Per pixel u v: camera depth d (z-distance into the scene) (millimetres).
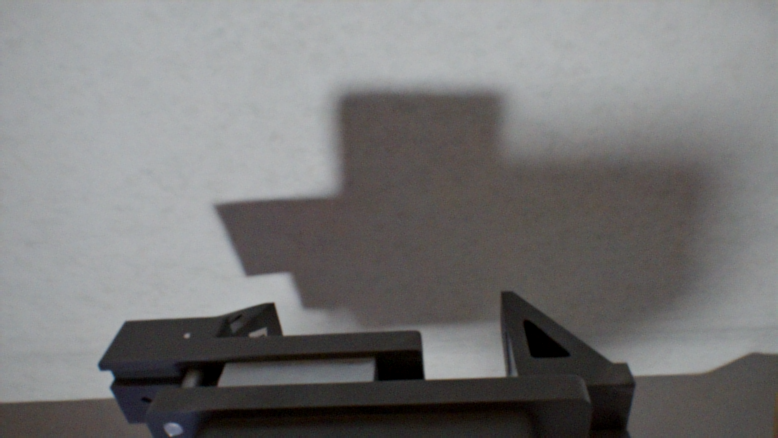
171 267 269
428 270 282
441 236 264
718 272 298
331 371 142
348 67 198
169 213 243
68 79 194
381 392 132
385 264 277
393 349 143
